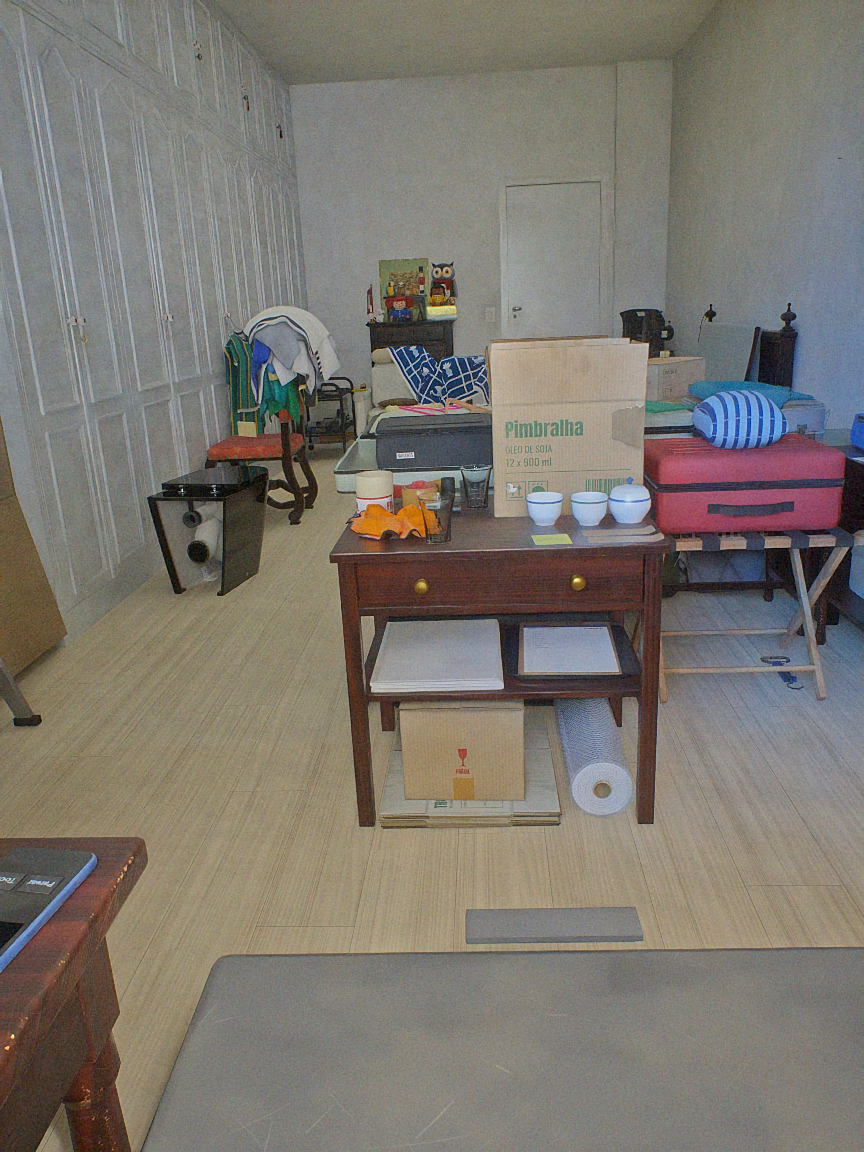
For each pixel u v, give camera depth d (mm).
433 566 1779
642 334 6608
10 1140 524
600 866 1797
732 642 2925
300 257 7461
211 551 3691
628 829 1918
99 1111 659
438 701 1952
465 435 2455
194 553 3730
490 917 500
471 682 1911
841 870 1749
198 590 3763
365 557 1760
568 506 1981
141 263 3967
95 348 3473
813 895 1681
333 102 7218
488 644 2111
